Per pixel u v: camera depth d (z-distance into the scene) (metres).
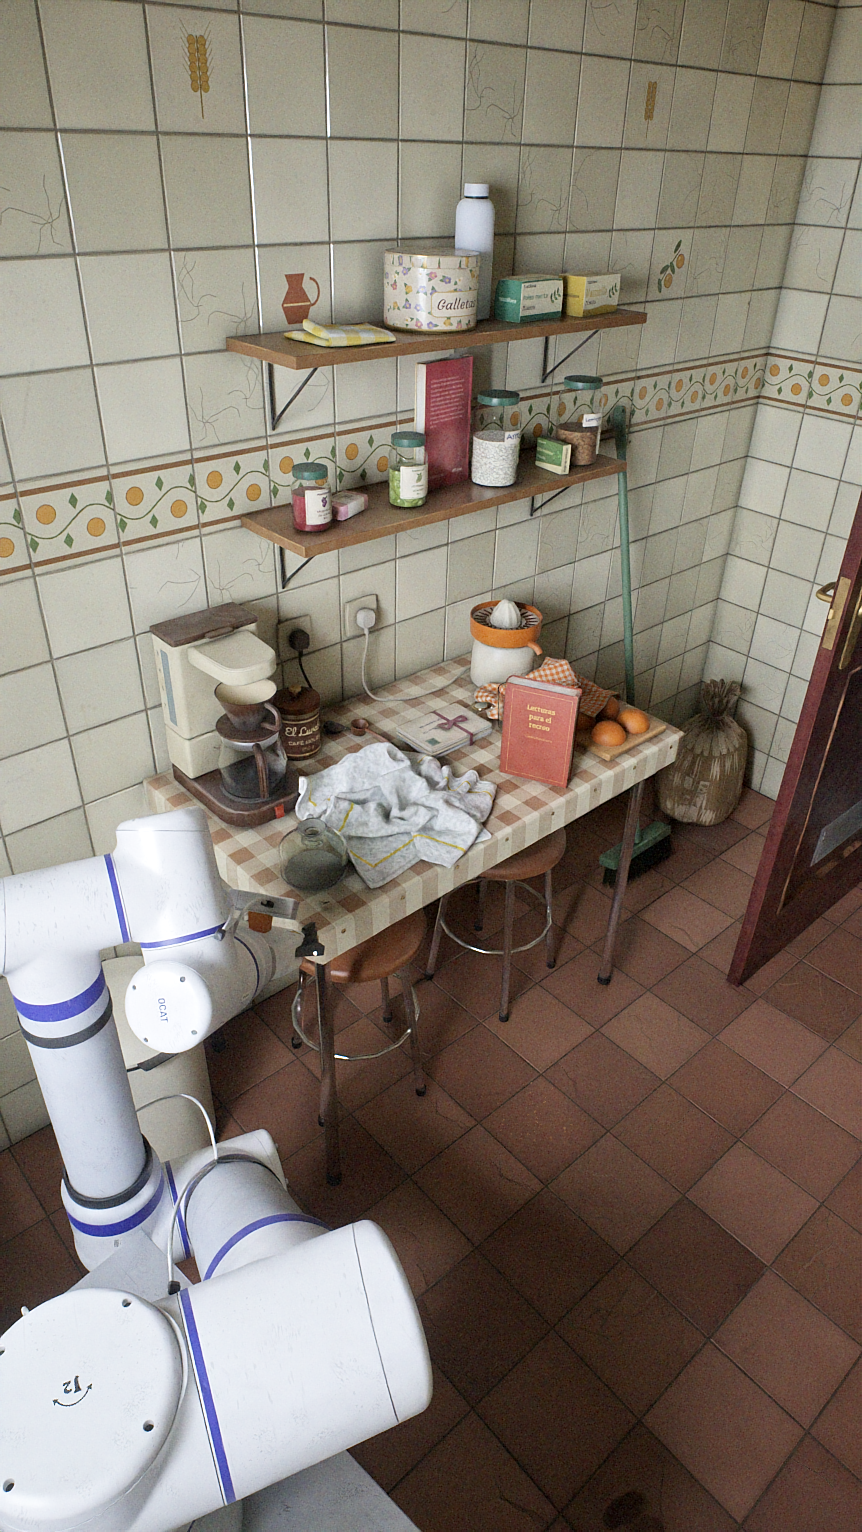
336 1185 1.935
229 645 1.616
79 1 1.213
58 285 1.343
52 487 1.461
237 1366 0.718
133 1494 0.659
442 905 2.291
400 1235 1.851
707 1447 1.557
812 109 2.293
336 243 1.606
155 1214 1.258
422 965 2.463
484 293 1.743
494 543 2.199
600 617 2.617
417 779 1.740
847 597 1.831
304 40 1.424
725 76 2.049
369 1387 0.737
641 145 1.971
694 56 1.963
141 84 1.303
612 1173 1.976
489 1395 1.616
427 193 1.680
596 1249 1.838
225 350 1.556
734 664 3.062
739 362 2.544
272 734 1.638
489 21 1.615
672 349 2.329
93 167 1.308
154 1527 0.688
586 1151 2.019
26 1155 1.972
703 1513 1.480
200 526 1.666
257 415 1.645
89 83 1.261
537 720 1.769
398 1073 2.175
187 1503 0.692
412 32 1.534
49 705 1.616
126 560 1.597
